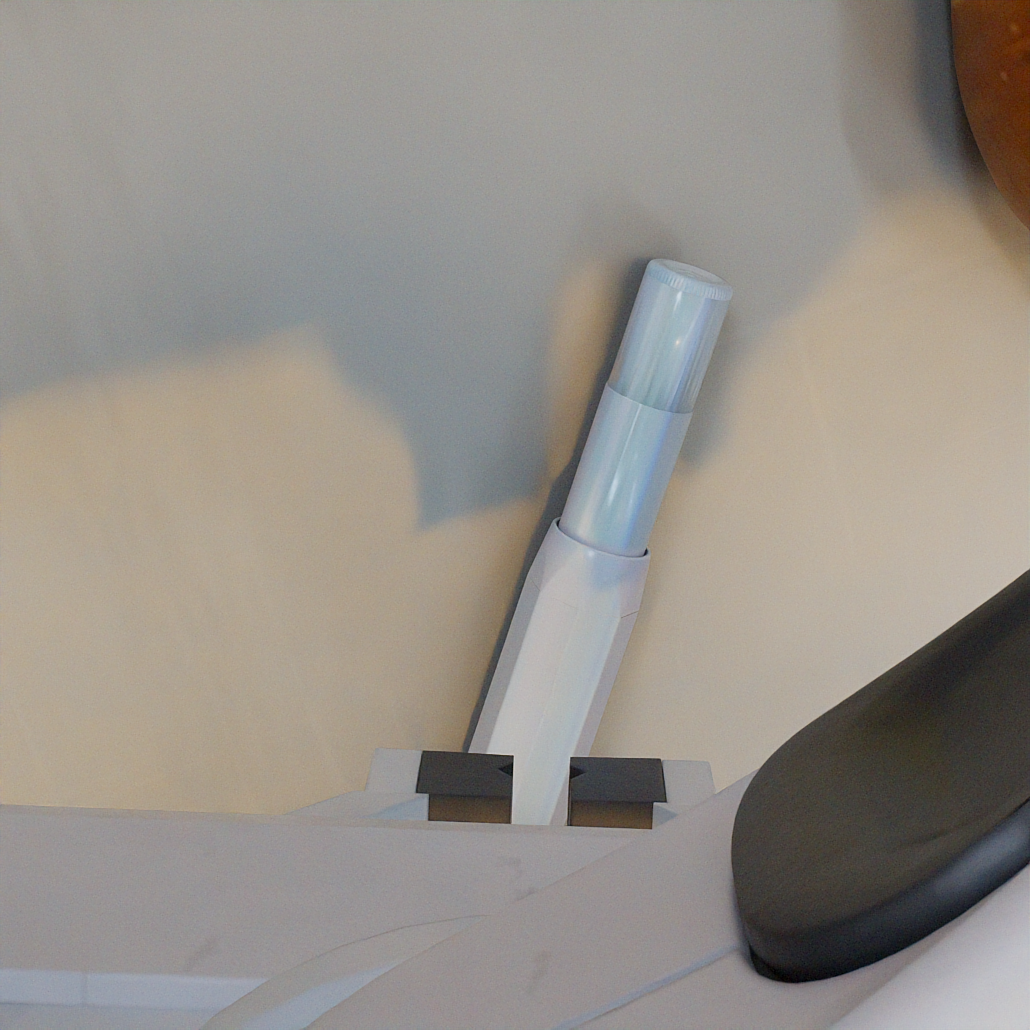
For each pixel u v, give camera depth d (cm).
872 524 31.9
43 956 18.6
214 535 29.5
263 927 19.2
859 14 29.3
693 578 31.5
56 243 27.7
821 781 10.2
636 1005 9.5
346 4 27.6
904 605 32.5
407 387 29.5
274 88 27.7
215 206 28.0
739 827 10.3
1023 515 32.5
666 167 29.4
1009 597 10.6
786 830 9.9
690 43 28.9
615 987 9.8
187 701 30.2
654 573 31.3
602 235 29.5
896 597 32.4
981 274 31.0
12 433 28.3
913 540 32.2
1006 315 31.3
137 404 28.6
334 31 27.7
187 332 28.5
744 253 30.0
